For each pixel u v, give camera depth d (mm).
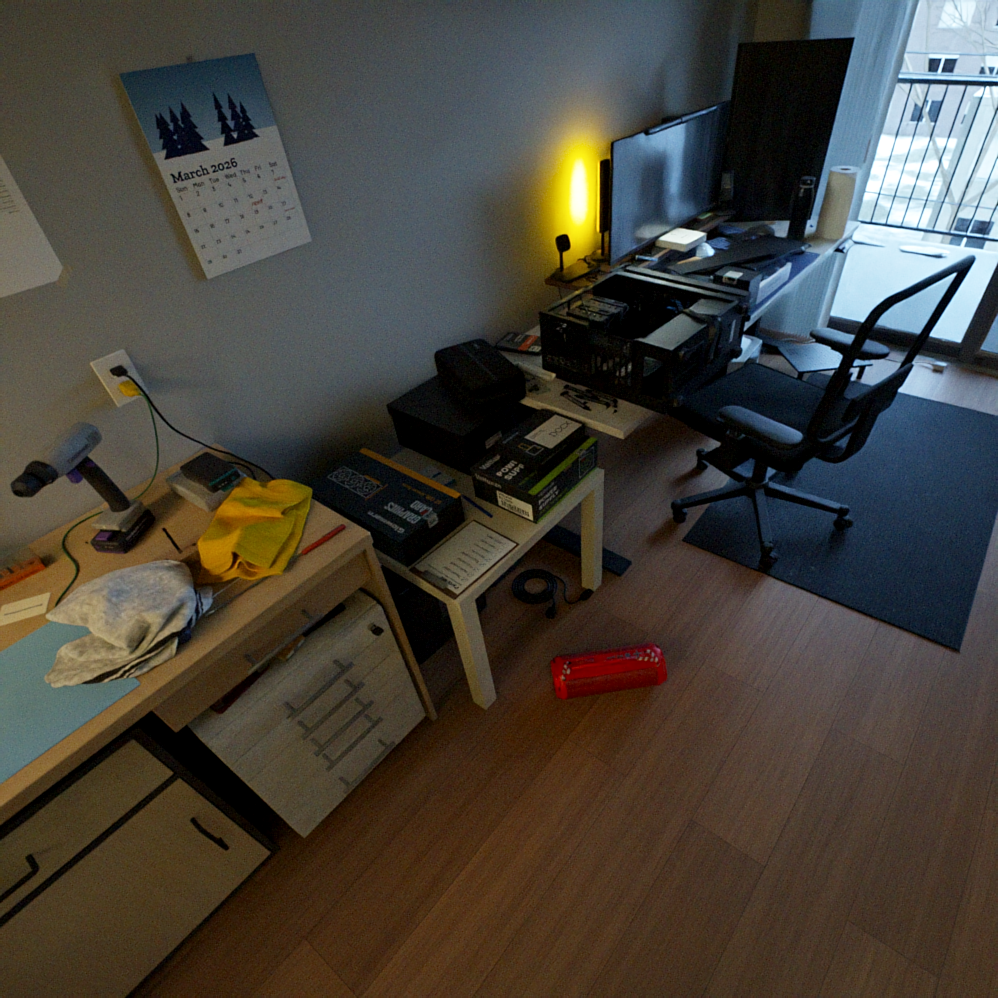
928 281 1426
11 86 955
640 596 2079
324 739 1385
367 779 1653
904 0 2328
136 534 1224
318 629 1309
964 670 1782
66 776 945
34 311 1103
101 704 941
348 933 1377
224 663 1074
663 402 1652
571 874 1444
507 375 1722
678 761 1637
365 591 1409
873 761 1599
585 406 1731
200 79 1153
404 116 1541
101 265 1158
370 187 1549
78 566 1186
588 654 1773
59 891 1008
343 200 1505
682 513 2311
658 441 2746
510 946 1340
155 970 1284
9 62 941
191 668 996
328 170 1442
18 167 1004
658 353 1567
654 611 2026
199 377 1401
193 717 1066
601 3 1921
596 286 1920
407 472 1646
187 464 1273
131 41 1052
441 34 1526
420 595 1750
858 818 1495
